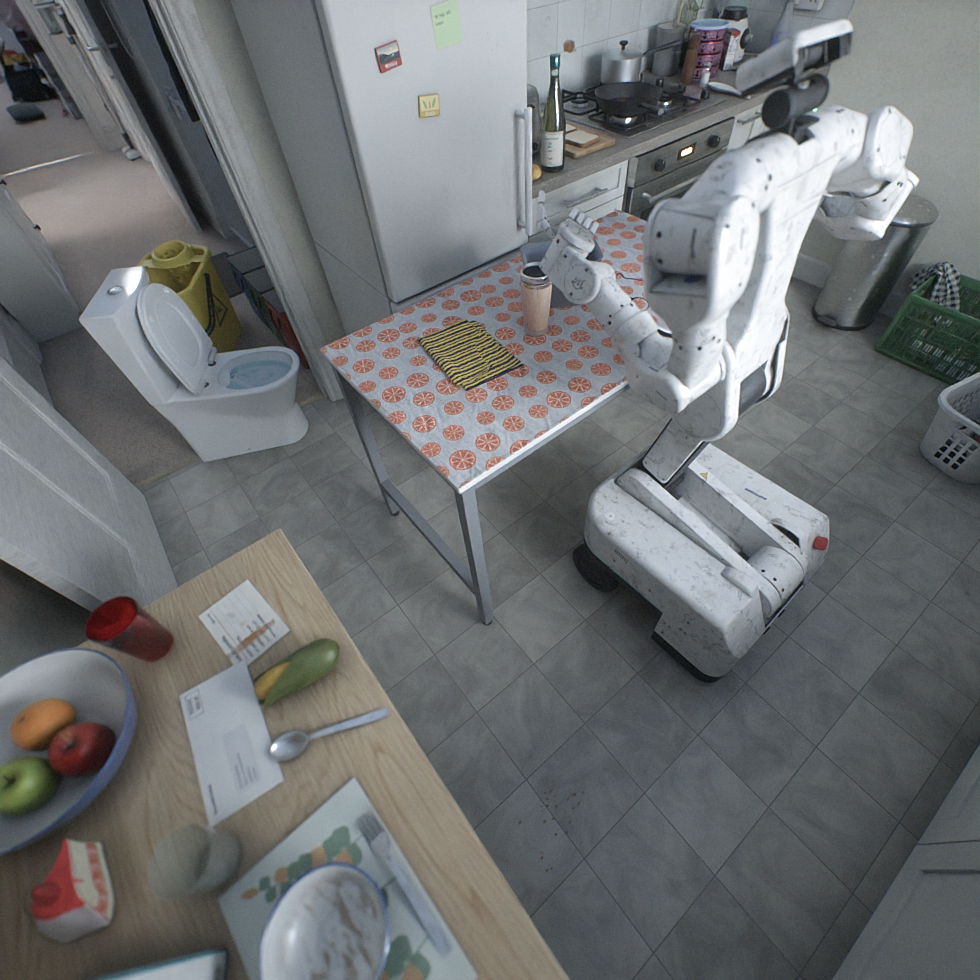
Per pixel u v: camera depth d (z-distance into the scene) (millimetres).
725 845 1268
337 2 1022
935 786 1323
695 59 2117
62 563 1135
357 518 1950
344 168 1330
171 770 764
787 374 2338
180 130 2976
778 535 1370
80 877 644
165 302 1785
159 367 1829
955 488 1900
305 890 633
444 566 1801
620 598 1692
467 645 1618
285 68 1293
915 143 2162
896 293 2495
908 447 2034
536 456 2102
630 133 1846
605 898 1216
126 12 2571
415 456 2135
